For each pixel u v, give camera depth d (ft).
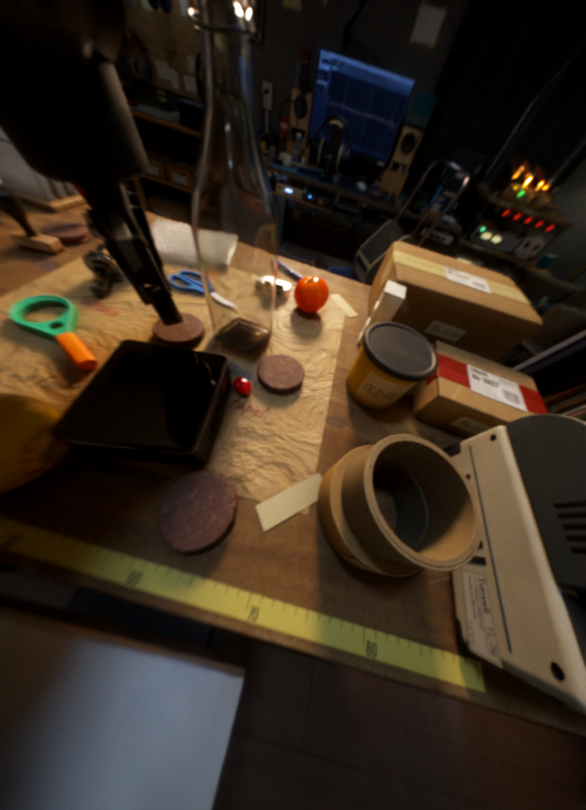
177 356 0.726
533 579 0.463
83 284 1.057
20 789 0.523
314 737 2.117
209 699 0.648
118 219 0.510
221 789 1.875
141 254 0.517
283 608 0.555
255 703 2.162
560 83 4.163
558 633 0.404
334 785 1.992
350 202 6.359
